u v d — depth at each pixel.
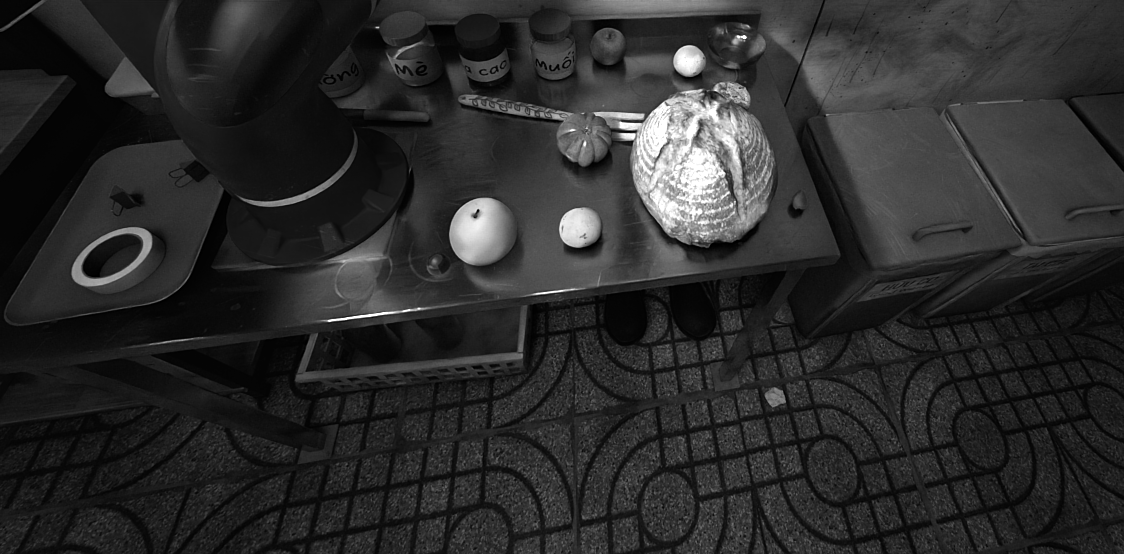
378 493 1.099
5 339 0.549
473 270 0.646
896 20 1.071
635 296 1.366
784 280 0.805
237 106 0.440
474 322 1.340
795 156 0.815
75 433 1.116
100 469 1.081
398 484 1.112
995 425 1.301
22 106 0.740
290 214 0.598
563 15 0.829
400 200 0.686
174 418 1.150
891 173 1.078
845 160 1.089
